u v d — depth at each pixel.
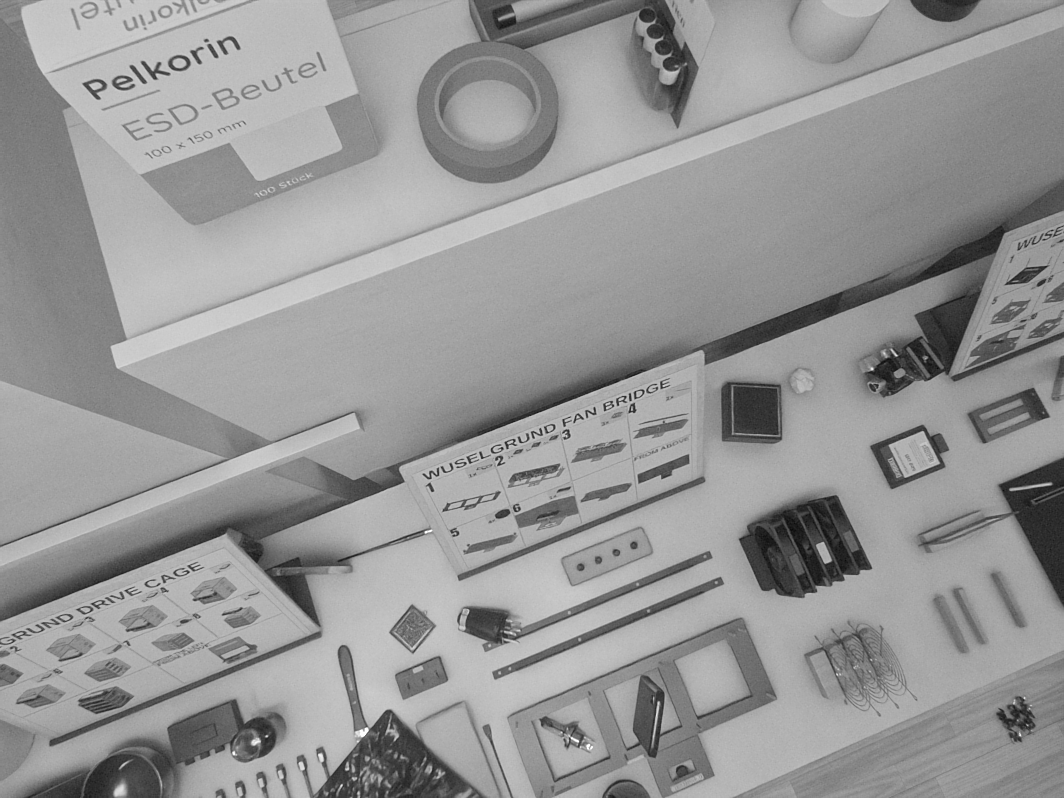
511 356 0.906
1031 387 1.339
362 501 1.283
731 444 1.310
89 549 1.008
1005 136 0.826
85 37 0.408
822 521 1.213
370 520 1.275
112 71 0.418
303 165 0.571
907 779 1.975
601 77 0.620
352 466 1.155
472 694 1.215
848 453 1.309
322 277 0.547
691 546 1.271
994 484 1.299
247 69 0.458
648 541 1.266
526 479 1.114
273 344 0.597
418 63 0.622
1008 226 2.115
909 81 0.588
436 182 0.598
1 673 1.021
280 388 0.699
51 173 0.674
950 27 0.634
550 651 1.228
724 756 1.198
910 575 1.263
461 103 0.614
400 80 0.618
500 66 0.600
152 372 0.559
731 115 0.614
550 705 1.195
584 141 0.607
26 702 1.088
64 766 1.185
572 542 1.270
